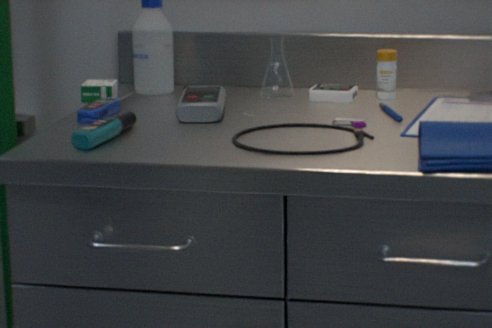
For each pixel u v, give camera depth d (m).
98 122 1.992
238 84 2.423
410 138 1.982
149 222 1.897
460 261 1.770
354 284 1.853
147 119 2.148
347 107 2.221
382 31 2.373
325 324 1.877
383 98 2.280
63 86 2.530
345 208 1.829
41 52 2.523
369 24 2.375
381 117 2.136
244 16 2.421
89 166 1.873
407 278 1.834
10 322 2.561
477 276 1.812
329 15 2.387
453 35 2.329
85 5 2.481
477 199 1.765
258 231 1.864
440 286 1.827
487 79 2.324
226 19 2.429
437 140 1.858
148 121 2.133
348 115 2.156
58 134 2.047
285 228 1.988
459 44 2.320
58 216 1.925
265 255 1.871
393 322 1.854
